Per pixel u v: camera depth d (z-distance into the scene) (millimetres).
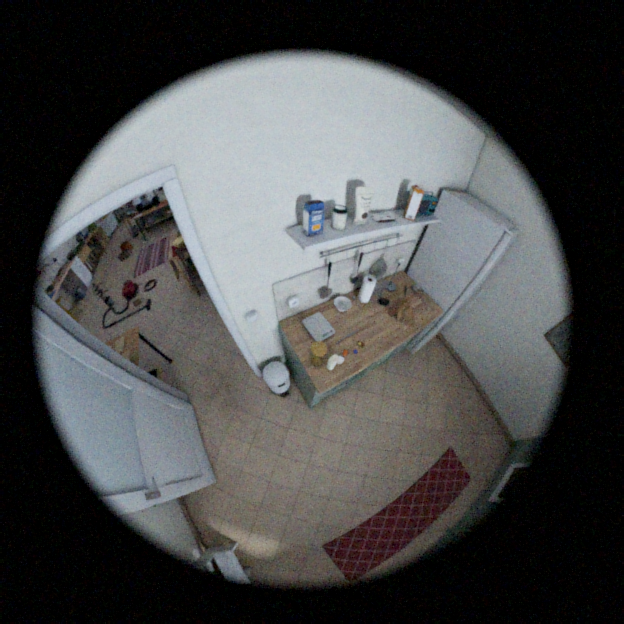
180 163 452
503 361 1504
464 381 2020
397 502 1291
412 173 919
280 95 396
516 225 964
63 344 509
